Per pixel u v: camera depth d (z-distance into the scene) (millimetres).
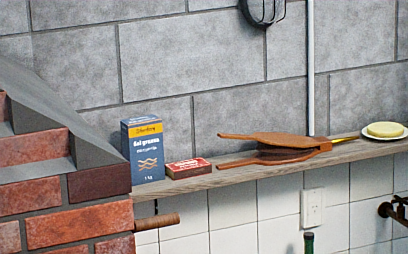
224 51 2882
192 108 2898
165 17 2792
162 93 2846
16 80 2268
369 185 3183
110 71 2773
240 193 3019
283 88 2985
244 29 2887
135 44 2778
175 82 2852
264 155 2893
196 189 2779
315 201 3101
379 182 3195
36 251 2011
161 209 2936
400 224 3270
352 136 3013
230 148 2974
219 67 2890
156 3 2769
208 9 2832
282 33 2935
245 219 3050
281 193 3072
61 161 2007
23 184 1959
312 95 3005
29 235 1991
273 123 3005
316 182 3108
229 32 2873
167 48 2816
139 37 2777
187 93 2879
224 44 2877
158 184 2777
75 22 2699
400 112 3162
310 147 2933
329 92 3050
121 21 2749
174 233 2973
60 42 2699
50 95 2379
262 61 2935
